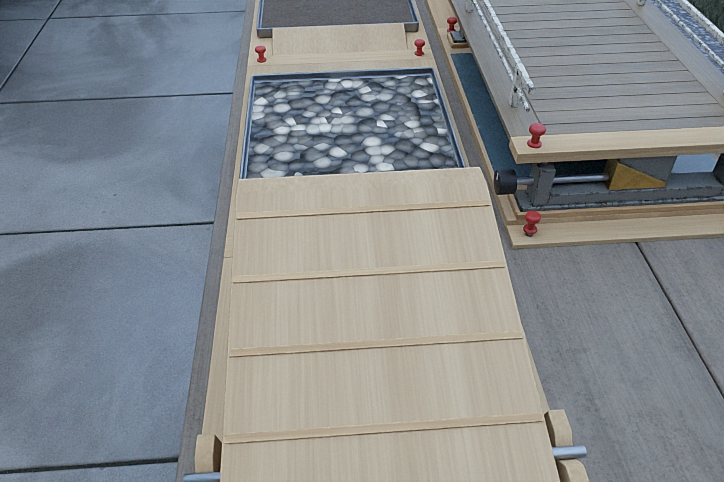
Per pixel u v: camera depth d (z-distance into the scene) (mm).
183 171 1932
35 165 1961
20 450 1262
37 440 1277
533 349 547
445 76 896
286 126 773
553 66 725
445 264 477
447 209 510
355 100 816
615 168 629
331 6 1030
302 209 507
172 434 1284
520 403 416
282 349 436
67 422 1306
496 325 449
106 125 2123
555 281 605
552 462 394
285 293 464
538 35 783
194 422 498
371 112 794
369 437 402
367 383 424
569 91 684
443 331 446
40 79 2355
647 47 758
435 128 767
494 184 652
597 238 640
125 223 1759
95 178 1910
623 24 804
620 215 658
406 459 395
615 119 643
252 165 715
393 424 406
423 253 485
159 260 1651
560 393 515
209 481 396
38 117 2163
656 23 807
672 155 617
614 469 467
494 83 700
